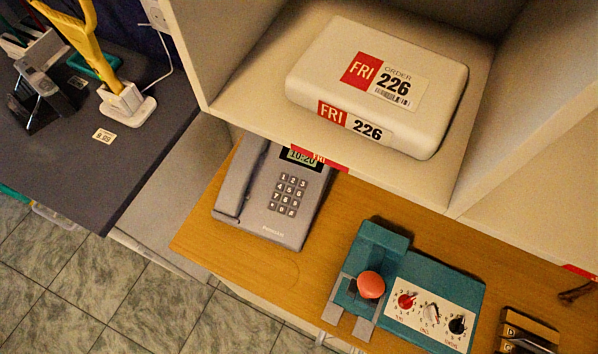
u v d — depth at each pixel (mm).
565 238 329
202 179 1047
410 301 563
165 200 896
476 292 594
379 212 689
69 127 790
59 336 1392
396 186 350
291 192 651
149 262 1528
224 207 629
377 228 596
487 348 583
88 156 758
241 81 408
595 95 177
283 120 384
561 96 198
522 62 303
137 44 859
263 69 416
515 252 657
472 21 440
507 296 621
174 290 1478
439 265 614
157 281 1493
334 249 655
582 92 179
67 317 1423
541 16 306
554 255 321
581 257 321
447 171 359
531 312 610
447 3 436
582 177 359
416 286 597
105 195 717
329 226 675
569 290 627
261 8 410
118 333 1400
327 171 656
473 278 634
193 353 1373
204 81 362
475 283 601
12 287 1472
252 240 660
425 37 445
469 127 384
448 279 604
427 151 337
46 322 1414
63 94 756
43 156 756
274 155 671
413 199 353
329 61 370
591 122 390
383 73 363
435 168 360
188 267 1230
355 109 346
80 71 855
